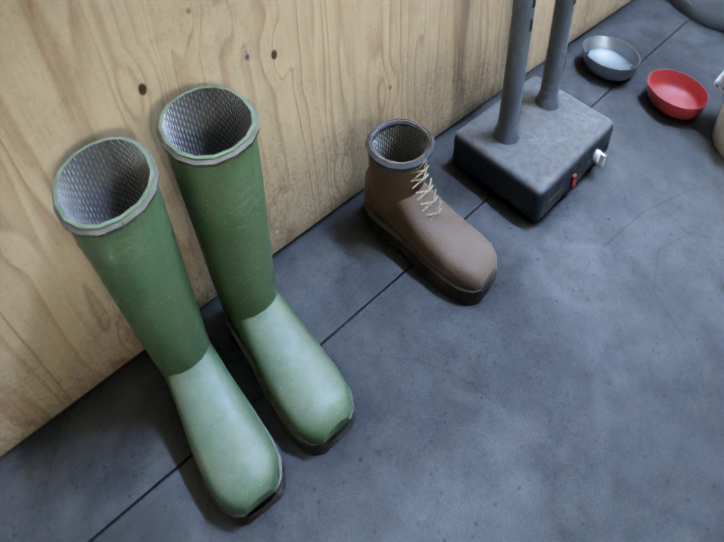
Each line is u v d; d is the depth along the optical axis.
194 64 0.673
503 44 1.223
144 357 0.832
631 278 0.939
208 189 0.580
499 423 0.765
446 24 1.030
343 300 0.911
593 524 0.667
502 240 1.000
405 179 0.885
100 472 0.707
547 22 1.334
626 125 1.246
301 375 0.733
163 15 0.610
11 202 0.570
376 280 0.939
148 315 0.594
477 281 0.873
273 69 0.774
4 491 0.685
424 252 0.911
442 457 0.733
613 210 1.054
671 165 1.150
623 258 0.970
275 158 0.862
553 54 1.054
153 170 0.537
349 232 1.014
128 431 0.749
